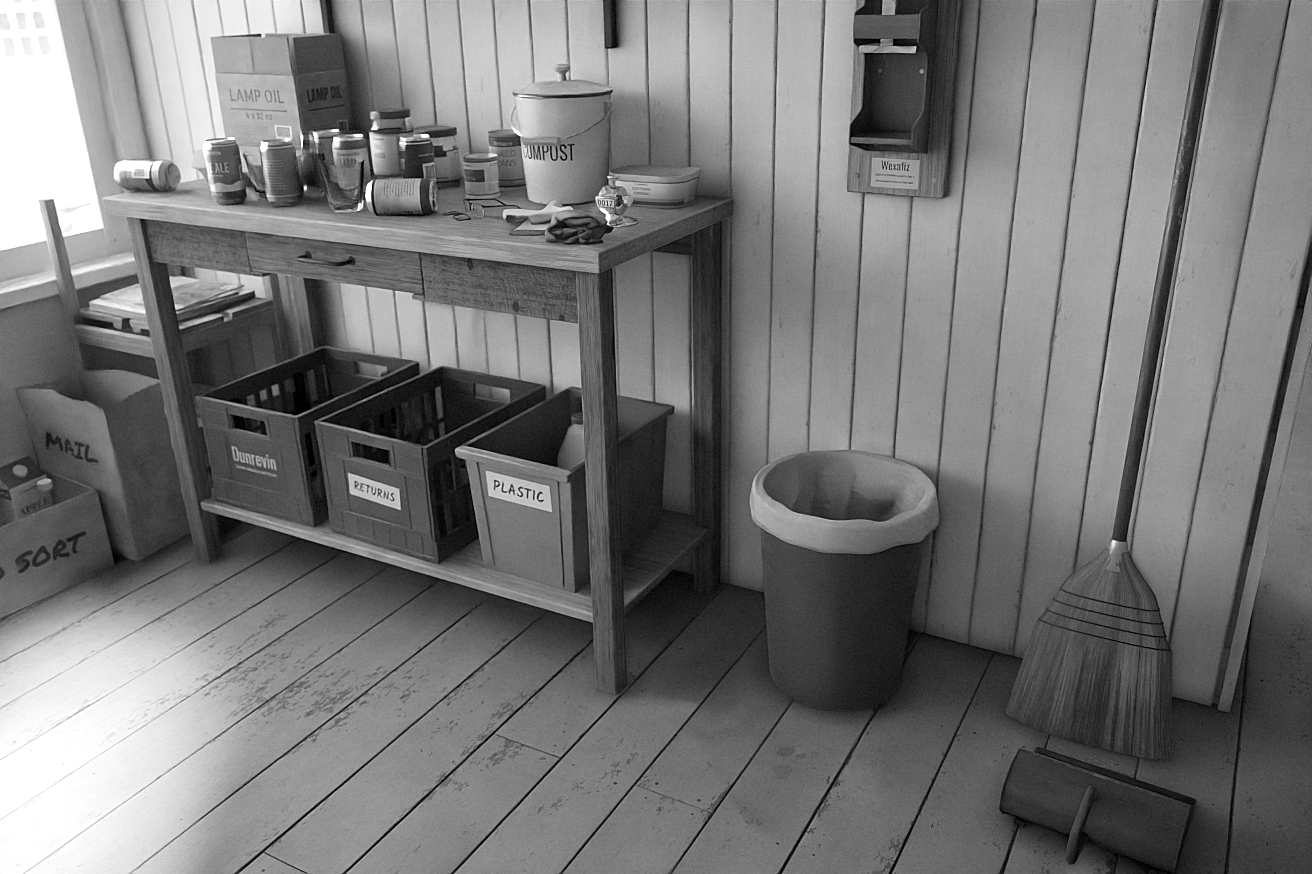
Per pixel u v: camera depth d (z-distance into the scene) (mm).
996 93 1821
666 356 2320
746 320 2197
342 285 2712
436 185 2026
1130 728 1882
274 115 2363
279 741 1975
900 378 2082
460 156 2400
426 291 1969
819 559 1881
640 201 2034
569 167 2048
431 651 2231
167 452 2641
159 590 2480
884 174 1937
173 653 2244
